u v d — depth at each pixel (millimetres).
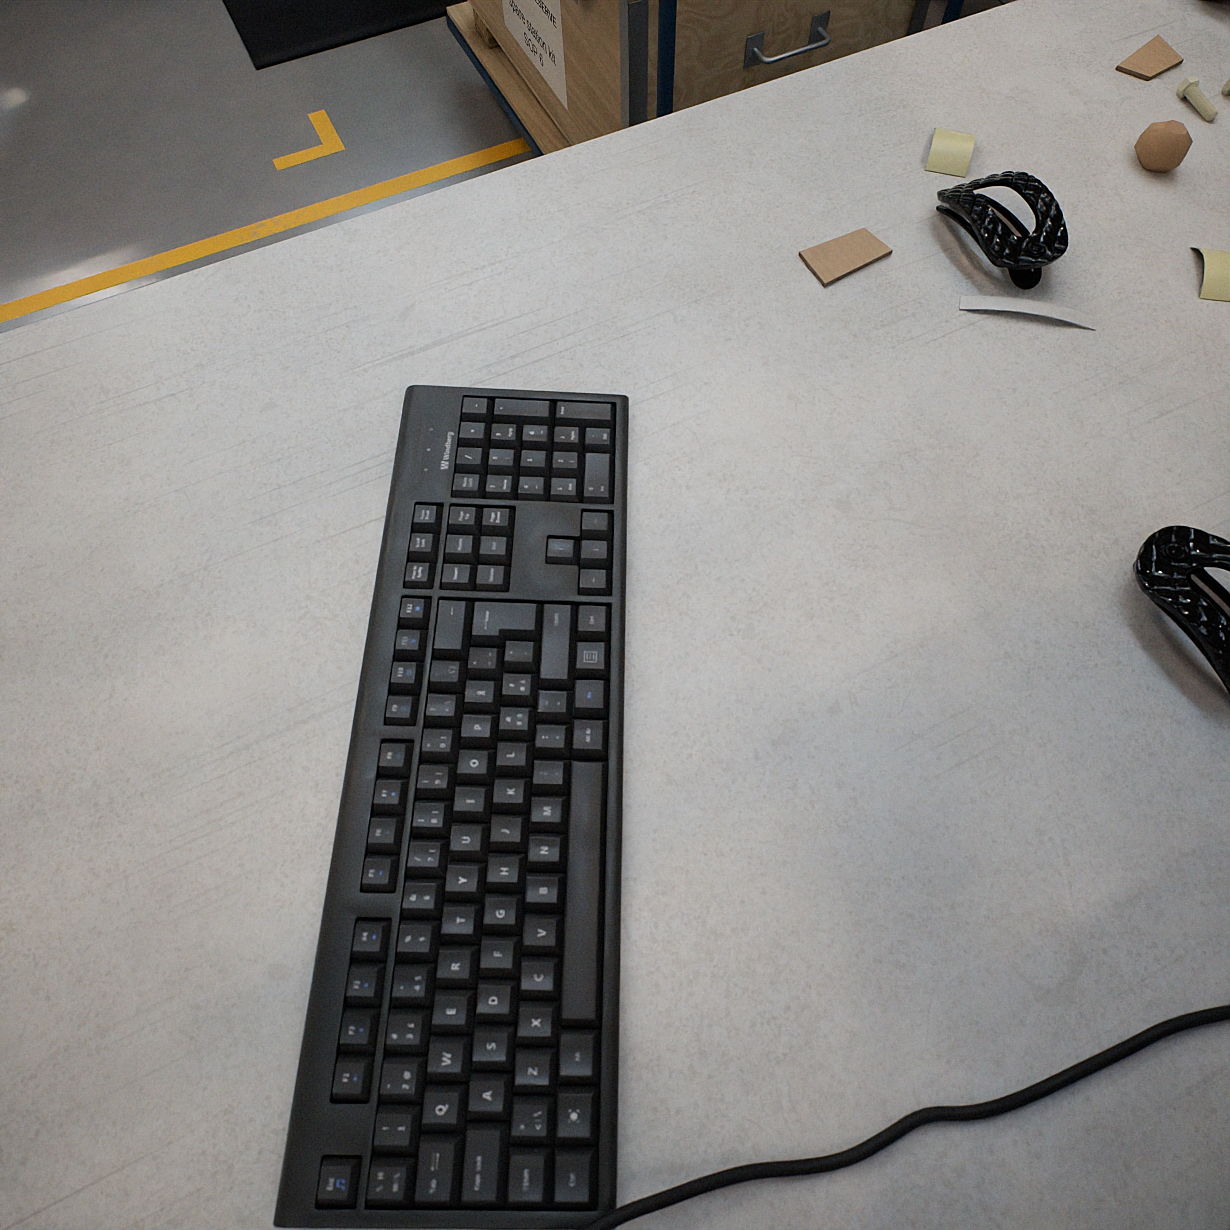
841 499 547
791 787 467
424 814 444
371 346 607
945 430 570
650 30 1329
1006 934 434
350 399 586
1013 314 614
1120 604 513
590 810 449
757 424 574
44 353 606
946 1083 405
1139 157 678
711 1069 408
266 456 566
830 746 477
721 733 481
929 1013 418
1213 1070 406
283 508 548
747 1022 417
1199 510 542
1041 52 745
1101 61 739
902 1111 400
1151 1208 383
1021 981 424
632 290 628
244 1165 393
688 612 514
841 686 492
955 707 486
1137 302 618
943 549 531
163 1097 405
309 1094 389
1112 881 444
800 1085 405
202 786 470
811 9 1422
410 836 443
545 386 589
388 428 575
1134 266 634
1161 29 758
